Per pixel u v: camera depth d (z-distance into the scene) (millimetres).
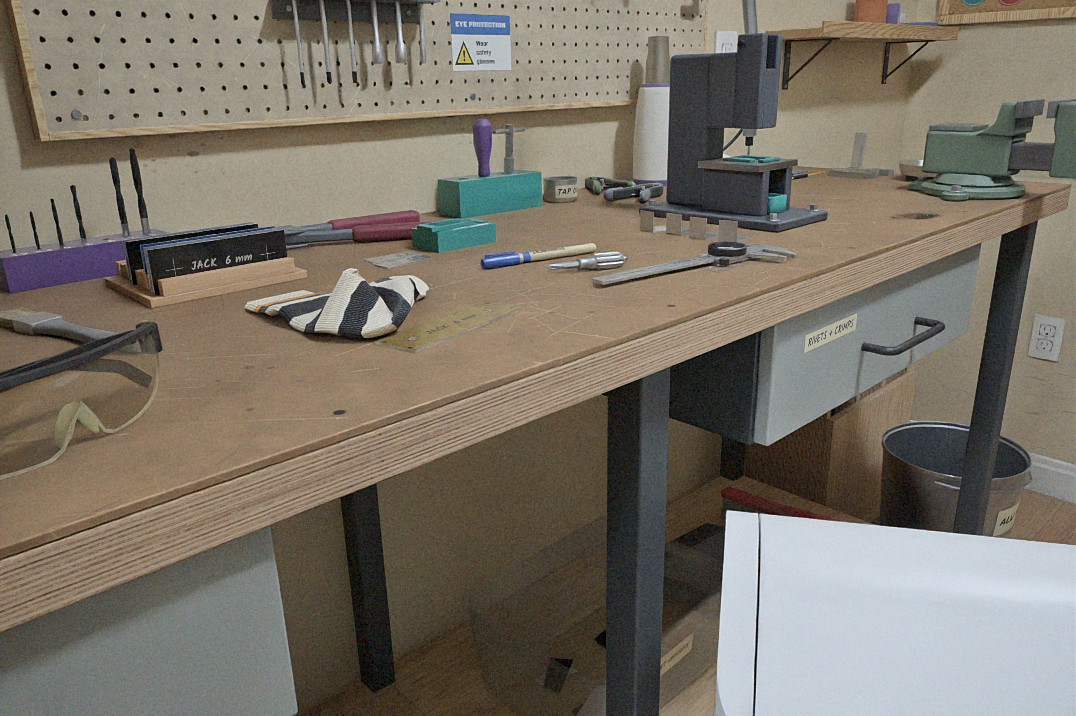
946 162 1213
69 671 391
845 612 558
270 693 474
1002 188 1166
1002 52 2011
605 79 1365
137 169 853
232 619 446
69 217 885
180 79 909
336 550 1231
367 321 606
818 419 1802
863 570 574
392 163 1147
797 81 1812
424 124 1169
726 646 558
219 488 410
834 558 584
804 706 529
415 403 489
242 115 965
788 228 986
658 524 750
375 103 1087
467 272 814
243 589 446
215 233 803
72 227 889
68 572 368
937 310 1060
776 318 755
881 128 2137
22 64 811
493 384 525
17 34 798
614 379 609
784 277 764
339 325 602
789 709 530
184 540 403
